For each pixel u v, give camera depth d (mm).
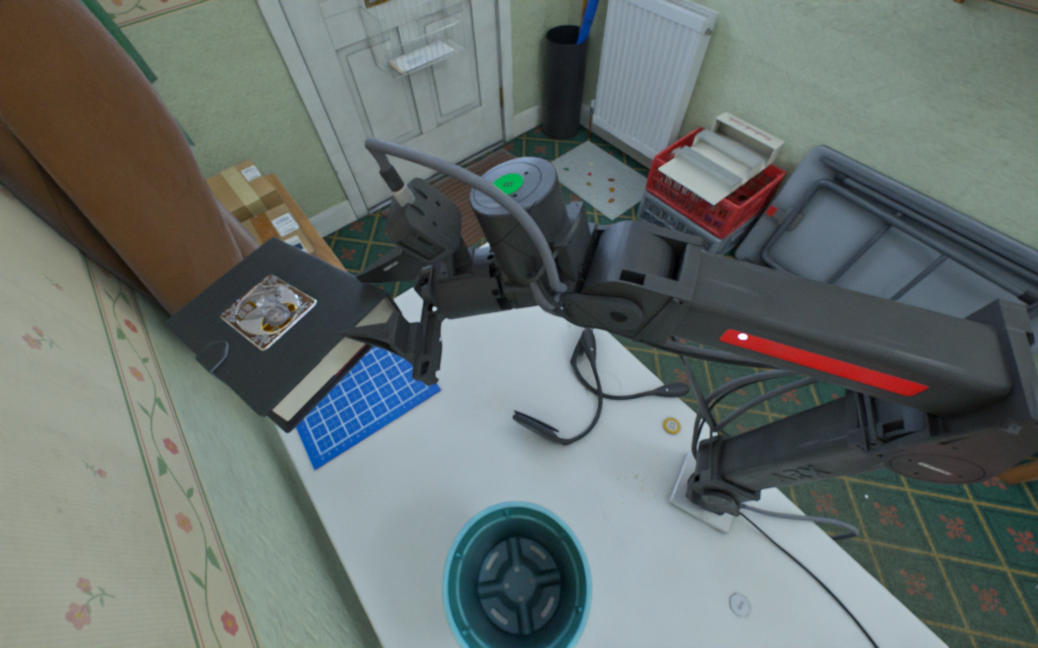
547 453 691
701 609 571
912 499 1297
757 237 1712
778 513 621
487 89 2042
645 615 570
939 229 1278
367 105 1737
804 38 1358
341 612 626
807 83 1418
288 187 1751
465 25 1771
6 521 267
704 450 555
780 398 1486
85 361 441
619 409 725
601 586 590
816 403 1471
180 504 437
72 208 532
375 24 1553
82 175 498
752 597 576
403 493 668
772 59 1461
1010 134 1116
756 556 601
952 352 258
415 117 1916
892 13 1169
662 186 1743
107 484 363
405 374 775
